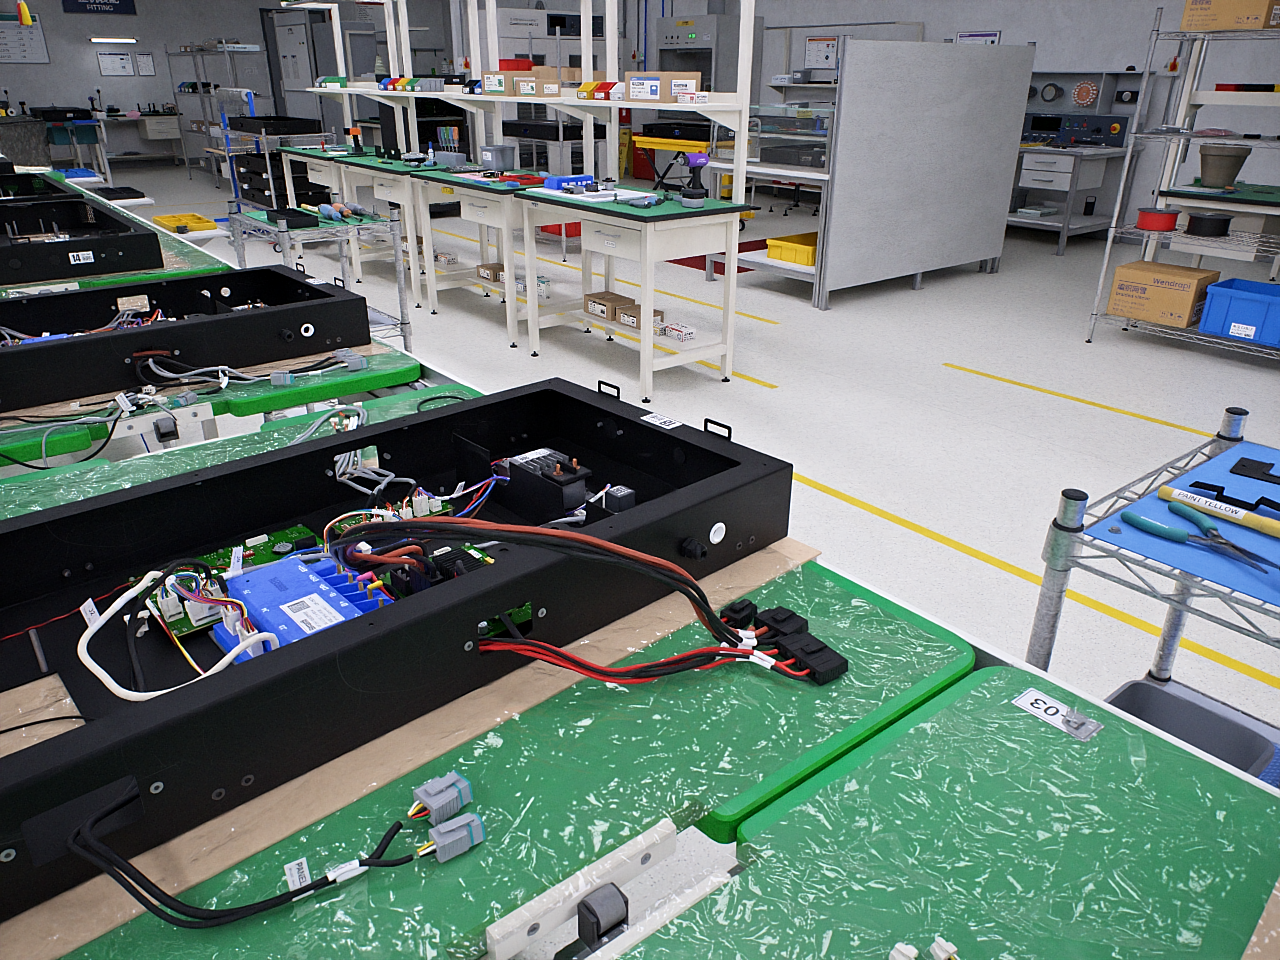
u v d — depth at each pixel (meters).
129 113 12.434
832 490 3.161
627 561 0.798
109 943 0.601
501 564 0.852
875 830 0.693
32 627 0.924
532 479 1.113
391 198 5.445
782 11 9.912
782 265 5.771
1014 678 0.867
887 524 2.927
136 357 1.628
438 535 0.776
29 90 12.270
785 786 0.739
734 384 4.226
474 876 0.652
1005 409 3.927
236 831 0.685
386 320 2.962
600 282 6.243
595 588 0.906
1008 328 5.166
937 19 8.555
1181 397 4.081
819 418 3.817
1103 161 7.213
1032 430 3.698
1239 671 2.215
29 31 12.063
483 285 5.804
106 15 12.523
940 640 0.925
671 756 0.767
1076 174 6.943
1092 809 0.714
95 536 0.999
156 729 0.640
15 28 11.964
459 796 0.704
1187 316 4.566
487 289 5.806
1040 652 0.987
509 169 5.185
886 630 0.941
